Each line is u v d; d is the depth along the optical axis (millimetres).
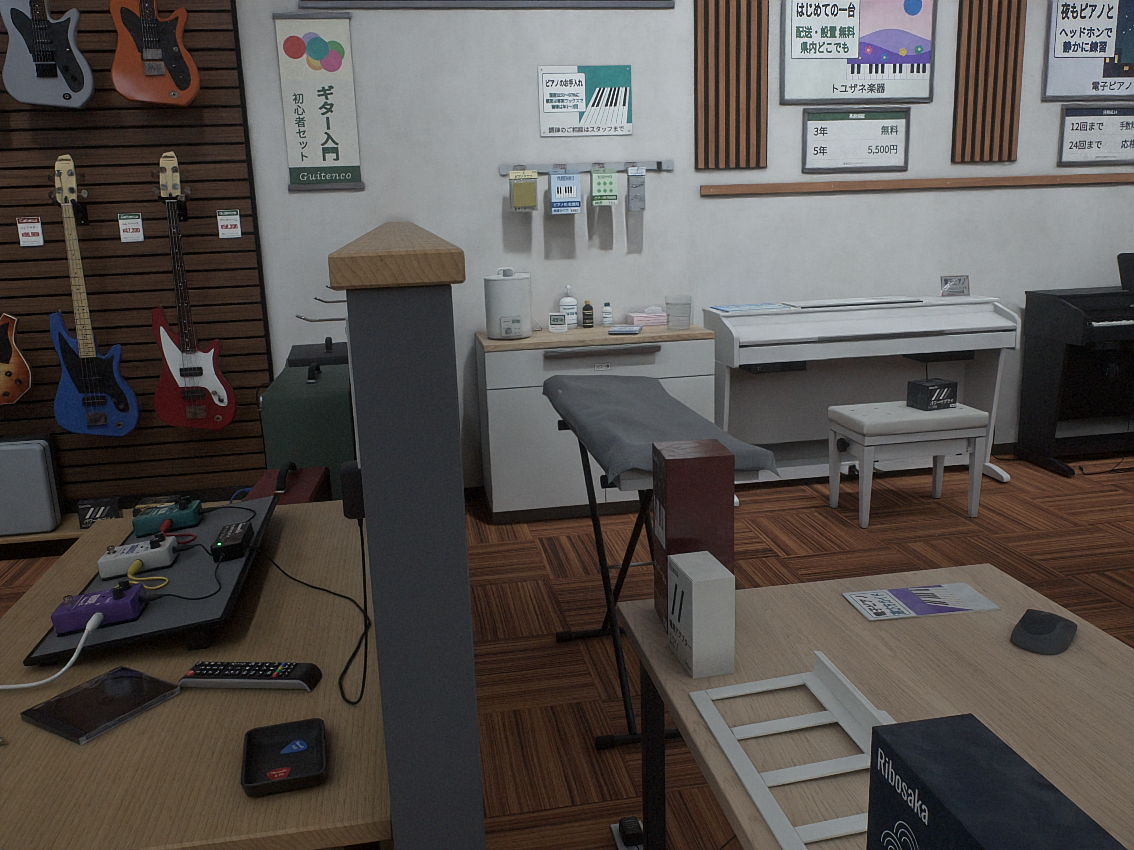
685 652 1269
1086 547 3589
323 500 2395
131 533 1804
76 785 1023
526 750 2374
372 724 1128
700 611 1230
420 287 805
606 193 4132
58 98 3631
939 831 635
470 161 4141
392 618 865
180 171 3928
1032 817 610
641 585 3385
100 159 3866
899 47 4355
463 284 4251
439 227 4179
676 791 2186
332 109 3989
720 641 1246
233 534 1600
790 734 1111
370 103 4019
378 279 788
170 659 1314
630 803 2148
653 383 2885
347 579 1583
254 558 1696
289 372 2989
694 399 4080
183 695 1212
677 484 1330
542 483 4043
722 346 4175
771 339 4045
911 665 1264
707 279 4441
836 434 4061
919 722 726
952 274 4651
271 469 2650
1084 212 4703
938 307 4348
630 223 4322
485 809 2145
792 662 1285
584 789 2206
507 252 4254
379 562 851
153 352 4064
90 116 3825
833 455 4089
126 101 3836
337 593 1516
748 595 1510
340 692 1207
